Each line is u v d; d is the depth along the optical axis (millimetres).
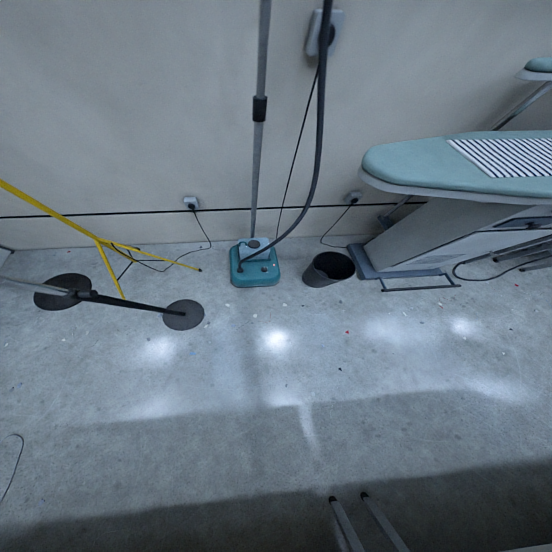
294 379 994
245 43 441
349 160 789
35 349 1038
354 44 456
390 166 469
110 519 740
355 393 969
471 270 1363
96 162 715
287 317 1159
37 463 814
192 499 772
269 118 606
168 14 393
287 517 753
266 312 1172
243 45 444
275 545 718
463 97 586
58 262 1317
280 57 469
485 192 459
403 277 1278
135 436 866
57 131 599
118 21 398
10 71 459
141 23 402
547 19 438
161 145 668
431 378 1011
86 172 756
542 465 848
